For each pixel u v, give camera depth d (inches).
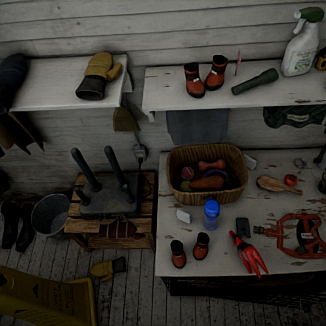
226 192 47.97
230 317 60.79
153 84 40.85
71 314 55.35
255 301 57.35
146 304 64.18
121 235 59.23
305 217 50.04
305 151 58.91
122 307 64.10
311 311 59.82
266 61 41.86
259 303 59.46
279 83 38.69
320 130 55.21
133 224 60.77
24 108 36.42
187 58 42.32
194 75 36.96
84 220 62.29
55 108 36.28
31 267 71.45
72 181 73.94
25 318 48.23
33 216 71.65
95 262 71.40
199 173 57.35
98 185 62.24
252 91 38.16
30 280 45.70
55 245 74.99
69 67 40.76
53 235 69.39
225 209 52.52
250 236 48.45
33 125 55.93
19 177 73.63
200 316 61.55
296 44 35.65
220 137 49.07
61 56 42.92
